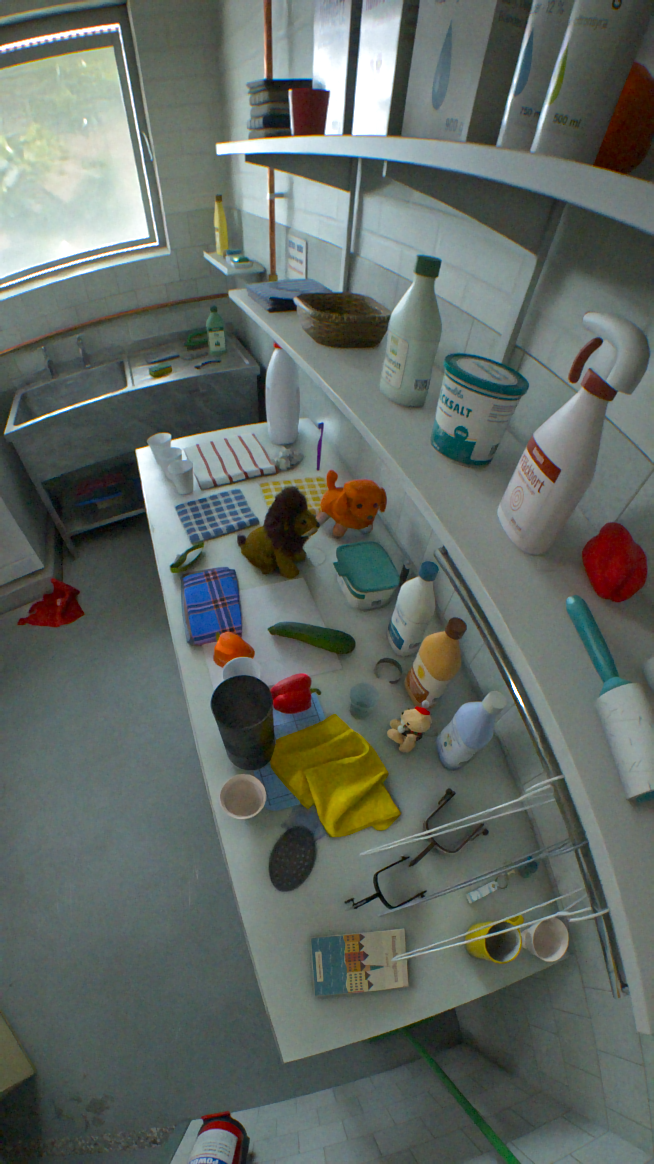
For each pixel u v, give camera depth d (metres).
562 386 0.351
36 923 1.684
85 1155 1.458
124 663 1.949
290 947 0.796
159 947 1.665
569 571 0.397
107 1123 1.498
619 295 0.213
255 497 1.059
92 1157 1.455
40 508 1.947
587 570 0.370
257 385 1.543
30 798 1.806
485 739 0.717
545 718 0.366
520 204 0.192
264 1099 1.528
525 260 0.269
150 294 1.144
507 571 0.394
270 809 0.850
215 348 1.320
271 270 0.782
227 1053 1.572
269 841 0.840
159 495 1.073
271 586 0.975
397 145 0.137
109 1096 1.526
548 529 0.357
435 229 0.335
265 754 0.813
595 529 0.419
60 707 1.904
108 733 1.868
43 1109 1.503
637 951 0.306
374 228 0.426
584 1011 0.756
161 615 2.009
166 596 0.975
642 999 0.298
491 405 0.339
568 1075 0.835
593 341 0.193
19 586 1.930
